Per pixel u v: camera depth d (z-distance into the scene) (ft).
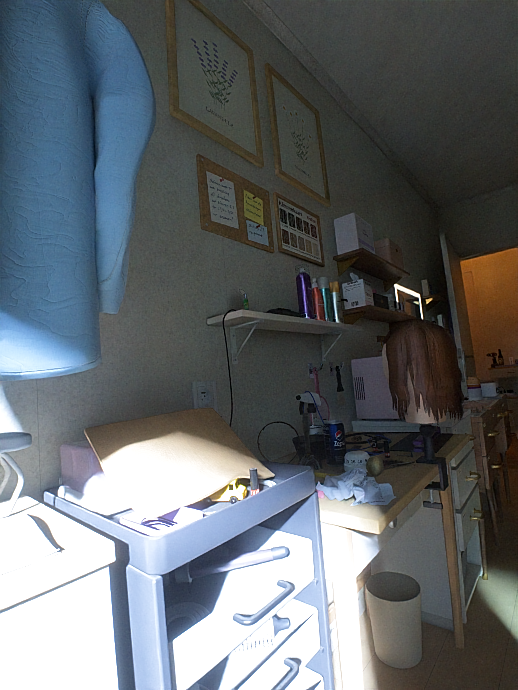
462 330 9.273
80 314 1.410
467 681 3.417
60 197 1.418
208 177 3.510
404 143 8.103
